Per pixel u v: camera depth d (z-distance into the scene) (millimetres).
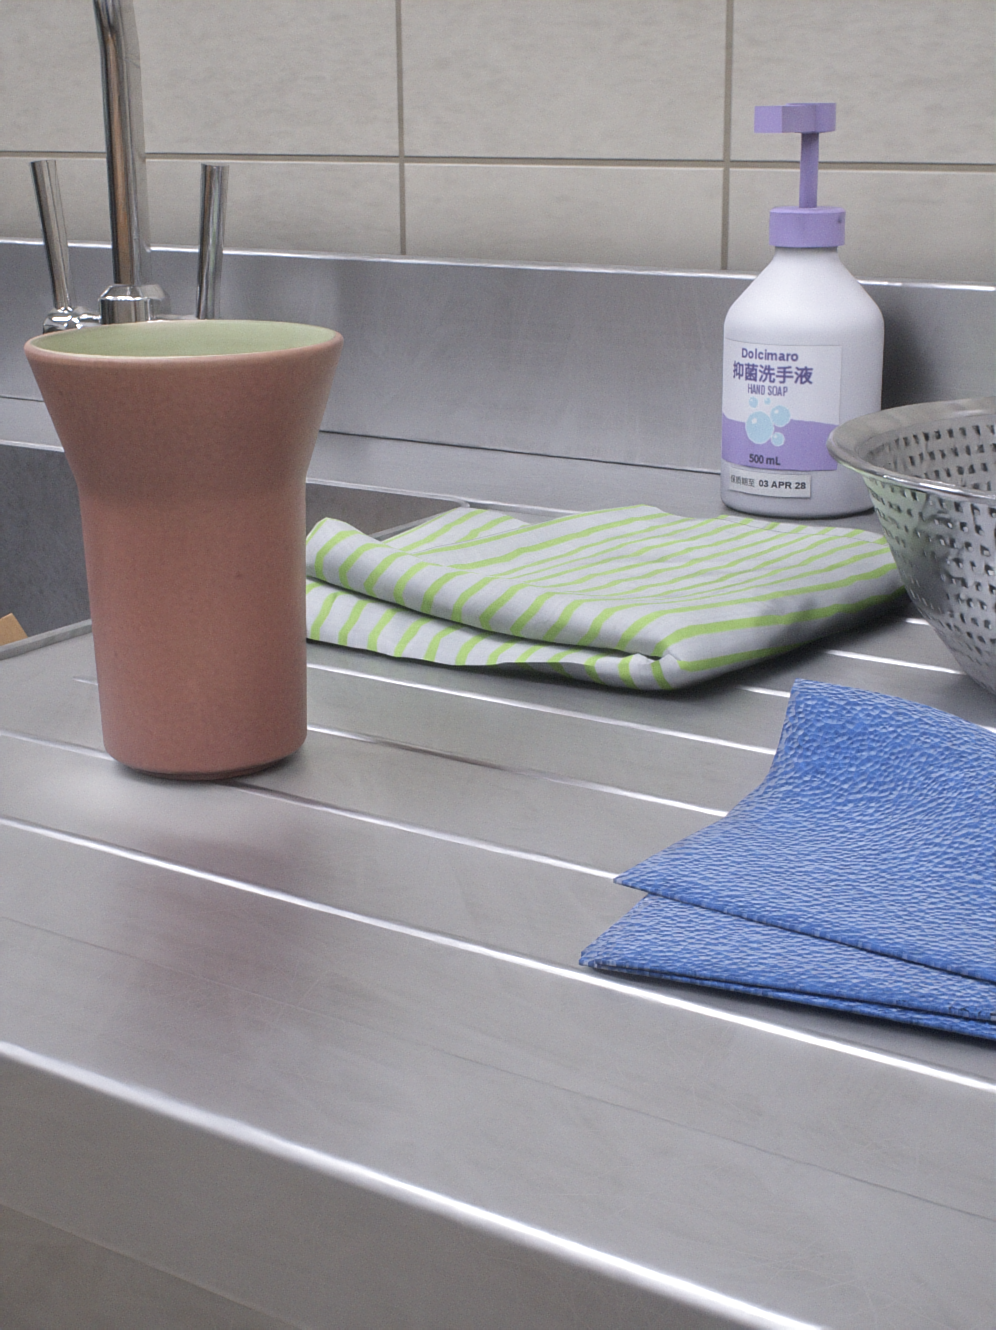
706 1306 323
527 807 553
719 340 984
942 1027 415
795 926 455
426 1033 421
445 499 956
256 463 544
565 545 794
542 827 538
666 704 644
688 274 985
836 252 891
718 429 996
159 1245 395
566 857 517
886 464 694
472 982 445
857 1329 313
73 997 430
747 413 894
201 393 525
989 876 471
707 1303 323
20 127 1250
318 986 444
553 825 539
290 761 593
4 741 613
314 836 533
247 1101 385
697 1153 365
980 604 609
